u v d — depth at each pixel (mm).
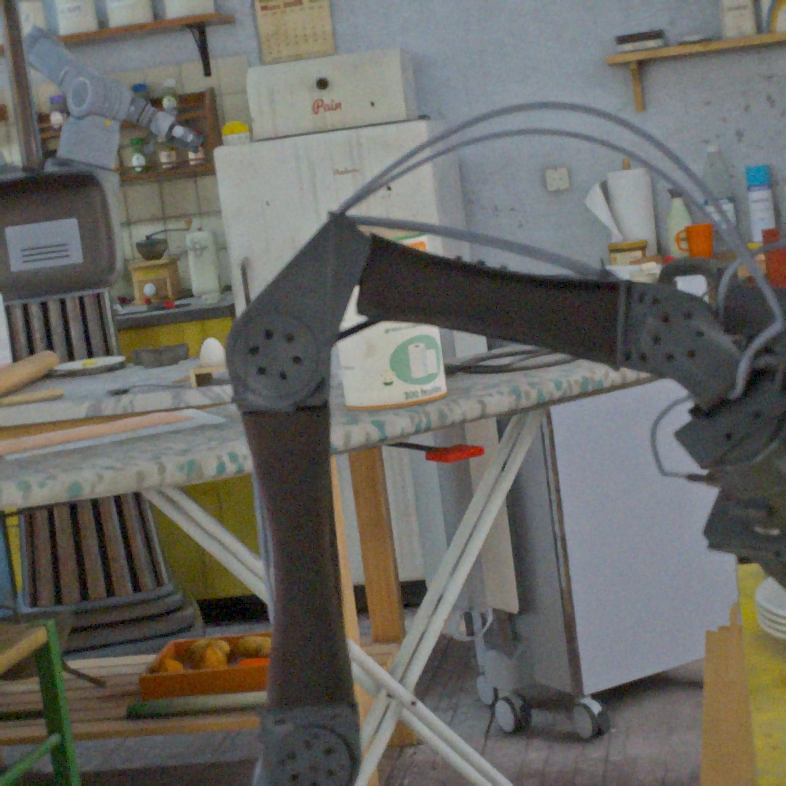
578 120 5069
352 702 1227
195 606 4539
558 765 3460
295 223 4615
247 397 1140
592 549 3554
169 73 5229
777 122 4983
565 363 2490
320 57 5156
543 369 2461
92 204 4193
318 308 1135
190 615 4307
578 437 3525
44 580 4252
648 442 3612
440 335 3549
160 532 4845
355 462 3613
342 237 1130
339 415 2267
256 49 5183
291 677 1169
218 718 3284
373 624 3656
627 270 3772
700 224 4857
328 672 1169
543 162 5101
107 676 3679
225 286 5295
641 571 3618
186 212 5281
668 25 4992
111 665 3754
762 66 4967
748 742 3055
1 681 3737
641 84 5027
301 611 1164
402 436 2219
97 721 3363
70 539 4257
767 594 1627
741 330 1268
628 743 3531
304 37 5143
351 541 4715
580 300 1148
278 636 1167
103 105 4315
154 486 2079
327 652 1168
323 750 1170
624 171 4918
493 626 3686
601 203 4936
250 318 1134
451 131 1150
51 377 3679
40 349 4239
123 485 2071
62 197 4174
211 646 3535
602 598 3572
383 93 4678
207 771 3689
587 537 3547
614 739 3564
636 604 3615
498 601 3567
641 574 3618
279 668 1168
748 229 5038
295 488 1154
